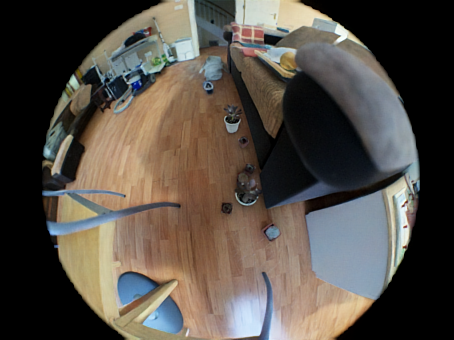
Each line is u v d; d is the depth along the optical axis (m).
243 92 0.741
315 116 0.130
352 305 0.286
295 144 0.199
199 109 0.929
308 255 0.531
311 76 0.122
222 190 0.676
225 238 0.584
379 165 0.066
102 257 0.157
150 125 0.885
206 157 0.752
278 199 0.425
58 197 0.588
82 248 0.140
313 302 0.400
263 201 0.652
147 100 1.062
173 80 1.215
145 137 0.836
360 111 0.064
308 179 0.243
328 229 0.419
